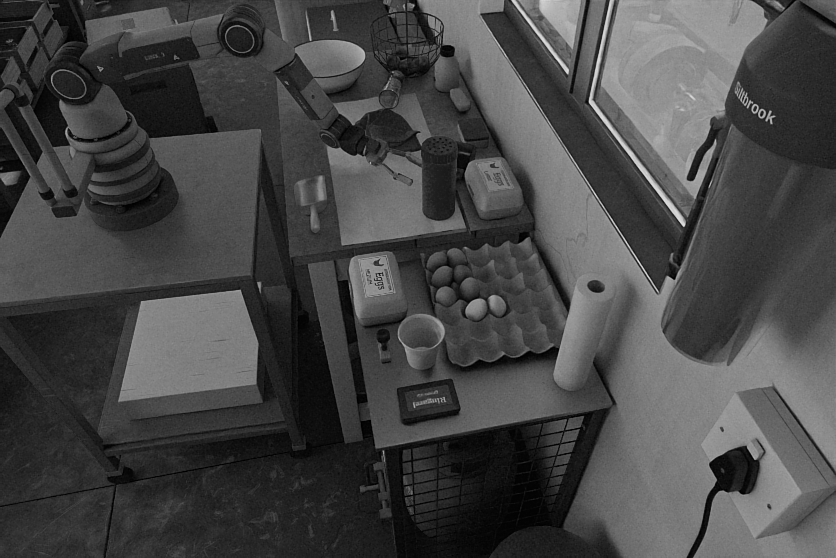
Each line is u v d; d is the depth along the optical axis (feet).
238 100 11.304
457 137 5.245
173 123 9.712
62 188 3.959
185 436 5.738
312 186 4.776
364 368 3.766
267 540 5.723
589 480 4.235
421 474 4.979
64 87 3.936
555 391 3.636
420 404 3.517
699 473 2.794
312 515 5.883
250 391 5.758
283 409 5.564
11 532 5.800
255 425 5.782
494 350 3.817
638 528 3.551
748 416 2.123
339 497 6.005
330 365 5.382
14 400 6.823
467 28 5.581
